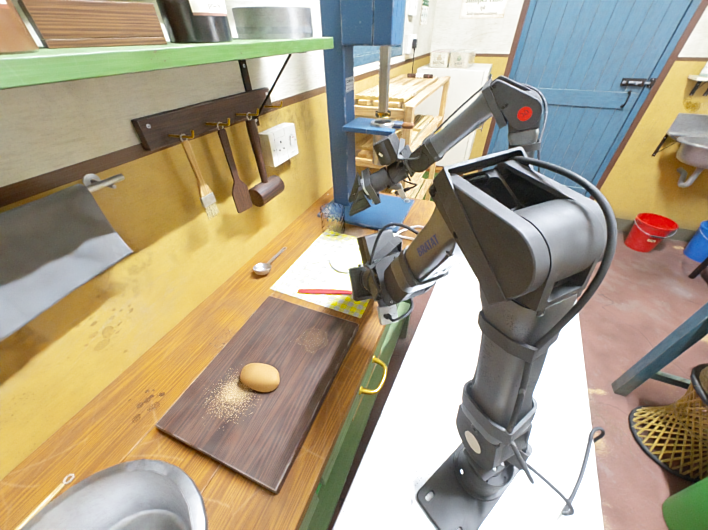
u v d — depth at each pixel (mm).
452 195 233
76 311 469
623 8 1738
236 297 717
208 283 715
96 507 366
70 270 400
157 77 495
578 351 570
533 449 439
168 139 521
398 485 405
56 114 391
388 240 506
